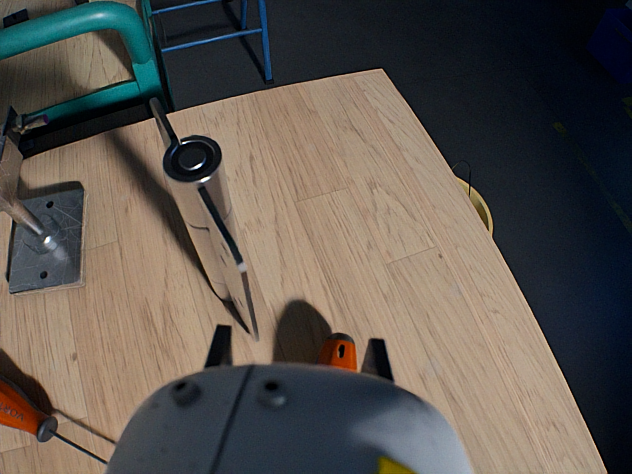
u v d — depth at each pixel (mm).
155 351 240
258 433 55
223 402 61
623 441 986
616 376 1085
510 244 1296
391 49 1745
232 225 180
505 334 256
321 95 349
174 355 240
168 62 1627
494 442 222
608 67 1862
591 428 1008
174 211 287
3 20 462
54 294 252
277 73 1613
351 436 56
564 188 1433
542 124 1595
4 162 197
